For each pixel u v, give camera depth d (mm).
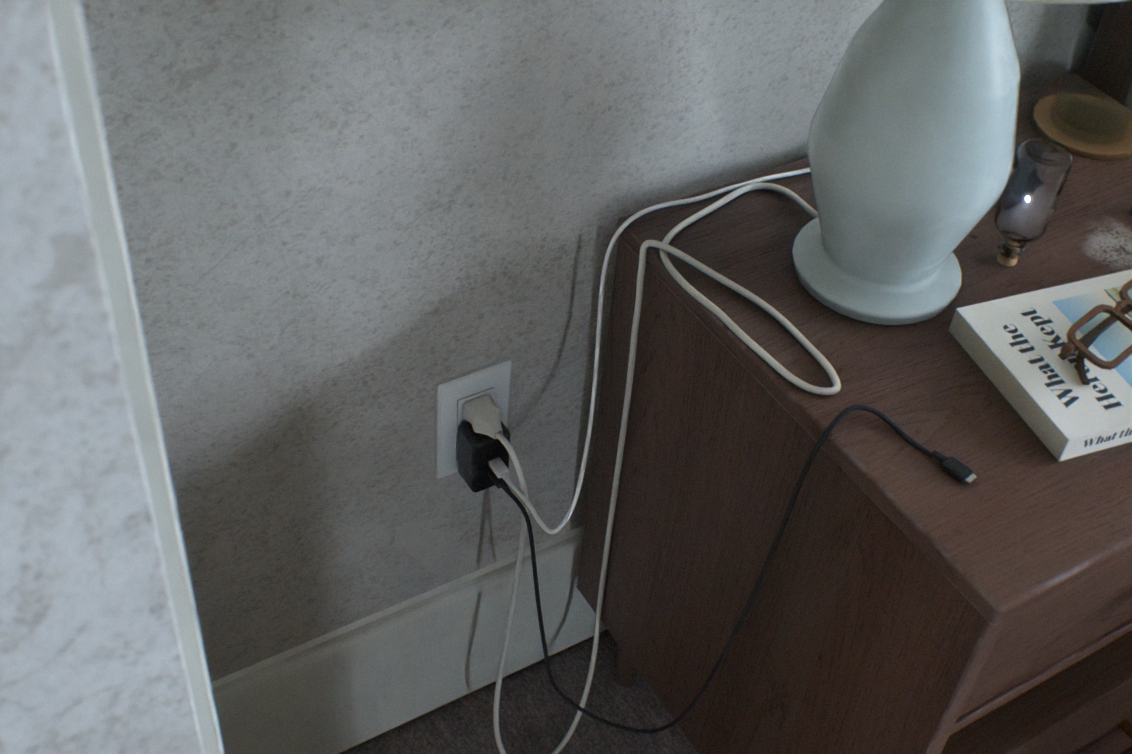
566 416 1249
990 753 1051
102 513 509
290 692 1269
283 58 854
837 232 970
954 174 897
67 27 389
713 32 1039
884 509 883
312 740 1341
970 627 850
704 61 1053
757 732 1145
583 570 1359
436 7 891
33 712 559
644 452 1162
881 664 950
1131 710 1187
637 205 1117
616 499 1233
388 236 995
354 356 1054
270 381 1024
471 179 1003
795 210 1089
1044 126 1194
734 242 1053
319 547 1179
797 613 1027
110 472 498
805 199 1101
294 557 1170
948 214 915
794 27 1083
